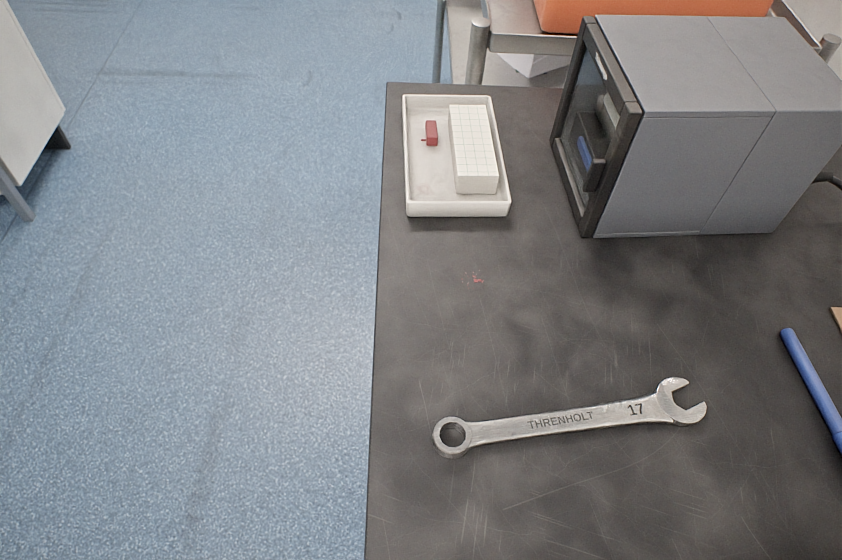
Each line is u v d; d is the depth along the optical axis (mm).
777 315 495
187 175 1775
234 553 1131
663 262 525
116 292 1496
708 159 469
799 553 375
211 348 1410
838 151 640
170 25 2298
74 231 1615
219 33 2278
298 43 2259
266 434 1284
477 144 570
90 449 1241
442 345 460
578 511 386
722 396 444
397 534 371
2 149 1512
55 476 1202
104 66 2105
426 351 456
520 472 400
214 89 2050
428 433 414
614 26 498
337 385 1367
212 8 2393
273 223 1671
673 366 458
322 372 1386
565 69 1340
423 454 405
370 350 1429
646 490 396
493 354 457
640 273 516
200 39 2245
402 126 626
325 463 1251
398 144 607
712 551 374
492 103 660
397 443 409
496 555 366
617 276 512
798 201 586
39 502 1169
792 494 399
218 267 1563
